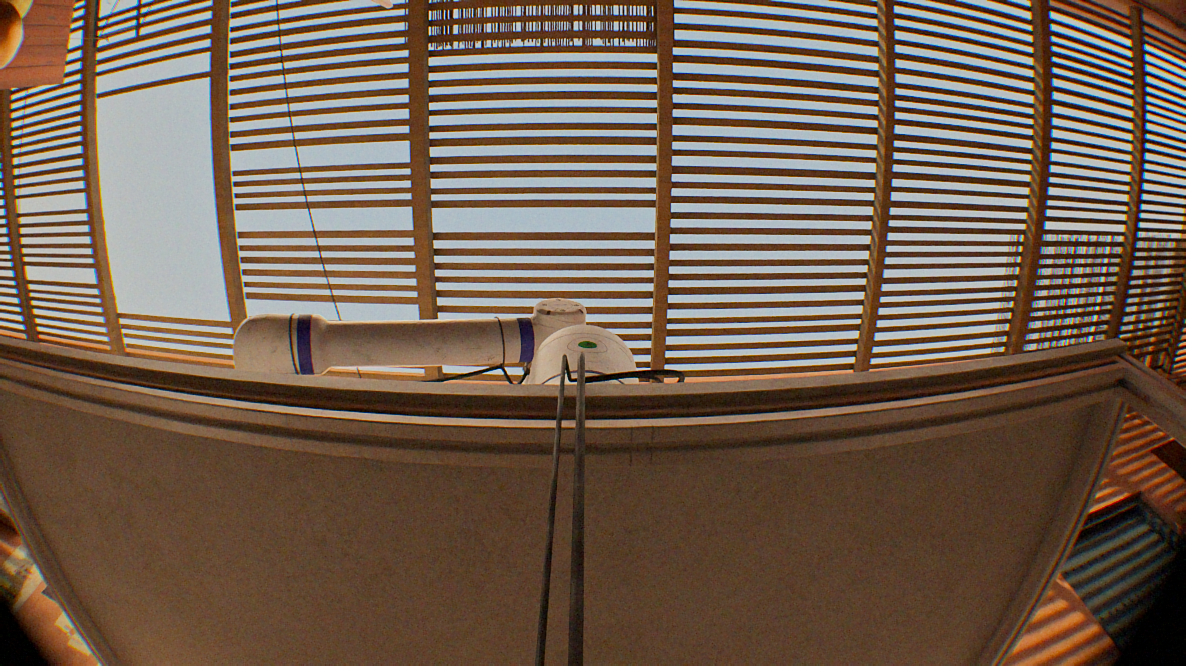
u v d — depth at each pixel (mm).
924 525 651
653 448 573
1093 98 3025
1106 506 2195
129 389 570
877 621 696
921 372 610
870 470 627
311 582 678
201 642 740
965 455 626
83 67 2925
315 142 3178
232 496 647
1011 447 626
